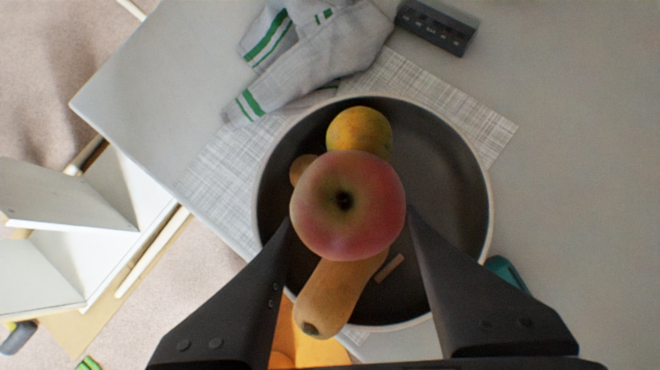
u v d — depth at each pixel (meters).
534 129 0.407
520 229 0.384
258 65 0.466
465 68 0.434
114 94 0.485
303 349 1.045
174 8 0.507
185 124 0.462
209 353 0.115
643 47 0.414
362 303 0.370
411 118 0.386
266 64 0.465
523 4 0.444
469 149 0.341
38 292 1.037
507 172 0.400
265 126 0.446
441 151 0.392
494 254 0.382
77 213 0.988
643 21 0.421
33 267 1.116
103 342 1.132
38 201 0.900
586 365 0.093
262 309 0.133
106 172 1.245
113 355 1.119
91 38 1.414
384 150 0.362
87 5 1.455
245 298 0.137
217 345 0.117
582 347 0.352
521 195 0.392
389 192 0.166
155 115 0.470
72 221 0.929
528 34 0.434
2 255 1.069
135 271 1.140
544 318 0.109
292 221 0.182
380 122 0.352
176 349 0.118
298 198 0.172
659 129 0.391
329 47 0.435
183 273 1.152
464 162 0.365
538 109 0.412
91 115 0.482
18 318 0.921
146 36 0.501
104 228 1.022
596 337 0.353
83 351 1.130
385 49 0.451
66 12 1.459
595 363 0.094
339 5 0.439
